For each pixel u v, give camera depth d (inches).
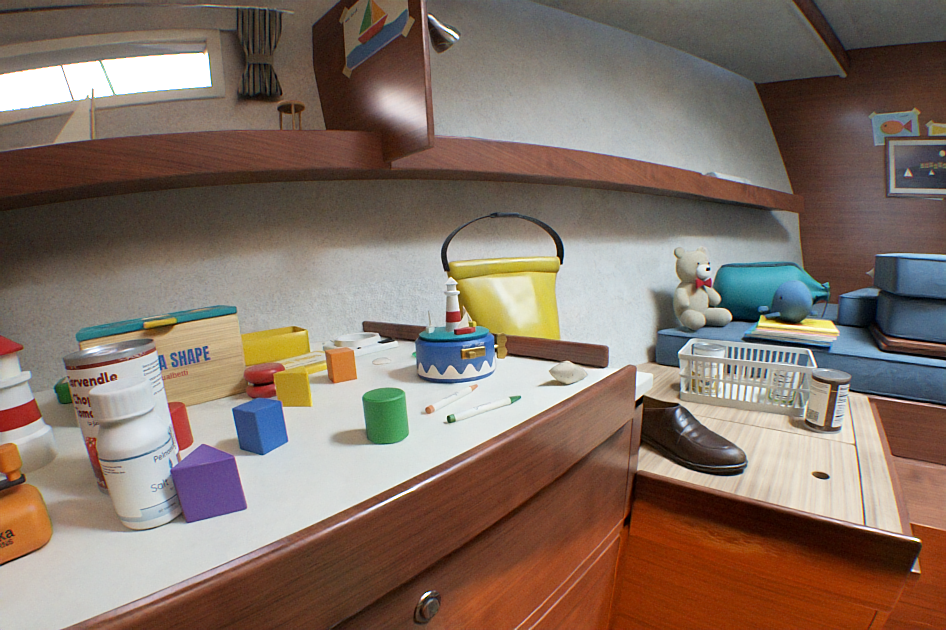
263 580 7.06
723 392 33.17
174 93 28.17
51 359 24.61
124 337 16.87
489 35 43.28
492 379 21.17
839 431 25.69
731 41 51.74
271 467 12.87
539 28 46.81
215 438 15.30
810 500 18.90
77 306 25.68
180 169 23.38
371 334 31.58
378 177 35.89
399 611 10.36
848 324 42.97
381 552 9.06
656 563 21.93
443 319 39.80
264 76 30.56
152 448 9.25
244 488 11.55
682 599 21.02
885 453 22.62
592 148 47.80
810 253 67.88
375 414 14.10
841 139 58.46
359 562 8.64
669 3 44.02
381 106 29.17
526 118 44.07
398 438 14.43
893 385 29.98
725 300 50.05
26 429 12.06
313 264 34.87
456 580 11.88
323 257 35.29
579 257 47.00
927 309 28.12
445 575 11.50
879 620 13.41
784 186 66.34
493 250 42.35
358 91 30.68
